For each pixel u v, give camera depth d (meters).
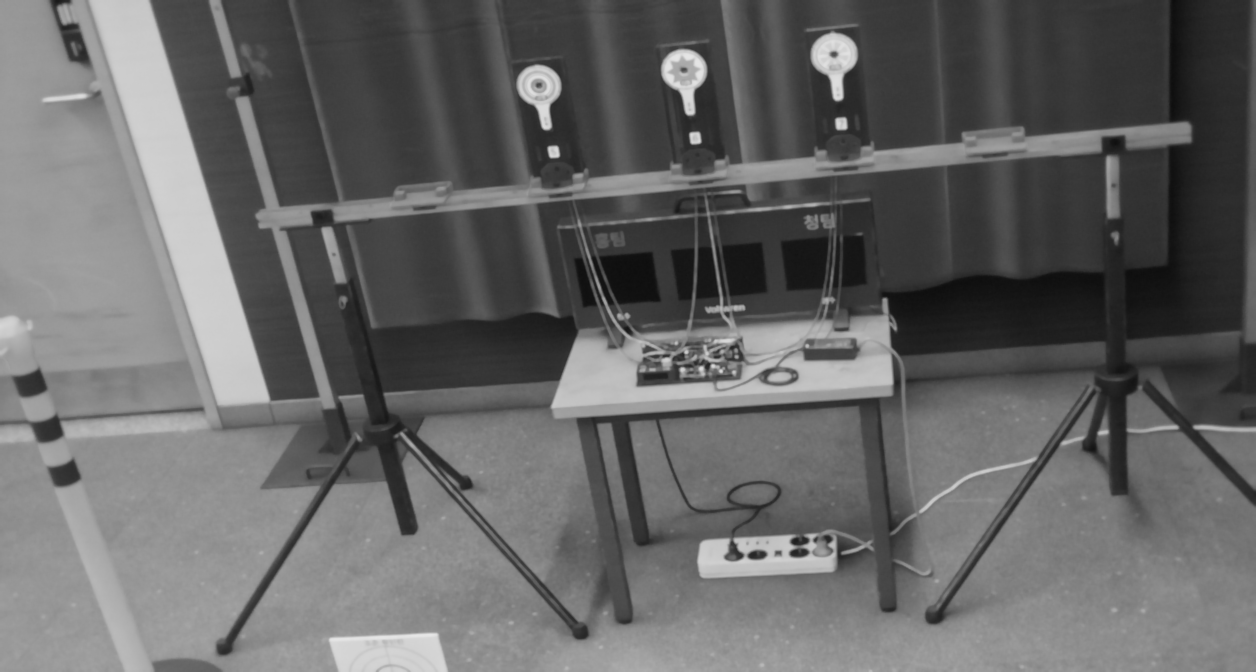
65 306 4.323
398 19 3.468
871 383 2.827
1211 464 3.429
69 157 4.104
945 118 3.441
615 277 3.092
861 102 2.790
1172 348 3.870
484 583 3.398
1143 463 3.472
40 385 2.797
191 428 4.340
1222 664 2.808
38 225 4.211
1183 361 3.885
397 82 3.533
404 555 3.553
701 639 3.098
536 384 4.127
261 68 3.805
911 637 3.009
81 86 4.004
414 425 4.147
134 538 3.805
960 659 2.926
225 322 4.157
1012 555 3.215
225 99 3.854
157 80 3.851
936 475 3.549
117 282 4.268
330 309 4.101
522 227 3.682
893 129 3.417
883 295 3.902
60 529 3.901
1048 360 3.924
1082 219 3.500
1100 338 3.890
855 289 3.046
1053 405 3.772
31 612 3.553
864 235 2.990
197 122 3.892
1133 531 3.233
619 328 3.051
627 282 3.094
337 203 3.017
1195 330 3.850
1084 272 3.811
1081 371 3.912
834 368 2.904
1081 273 3.814
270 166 3.707
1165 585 3.048
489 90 3.532
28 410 2.808
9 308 4.347
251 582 3.539
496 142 3.592
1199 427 3.561
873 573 3.226
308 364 4.189
